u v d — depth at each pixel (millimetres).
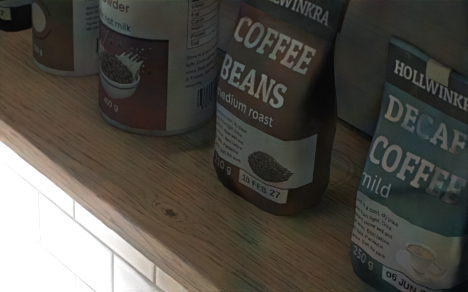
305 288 772
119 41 887
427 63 697
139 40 879
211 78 925
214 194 859
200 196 856
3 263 1563
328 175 849
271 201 833
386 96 739
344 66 938
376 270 764
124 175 873
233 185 857
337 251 809
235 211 842
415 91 717
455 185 709
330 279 782
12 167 1450
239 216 837
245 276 779
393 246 744
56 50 984
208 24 892
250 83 811
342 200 862
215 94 948
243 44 816
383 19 888
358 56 922
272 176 822
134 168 882
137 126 918
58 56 986
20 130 919
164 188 862
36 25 985
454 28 837
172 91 902
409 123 729
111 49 897
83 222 1353
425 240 726
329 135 823
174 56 887
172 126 919
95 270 1368
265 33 808
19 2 1046
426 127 720
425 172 721
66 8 962
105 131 925
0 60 1015
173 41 880
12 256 1533
